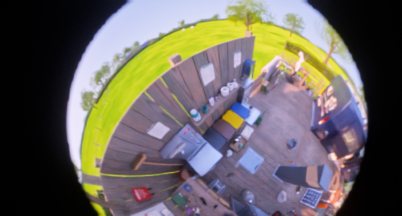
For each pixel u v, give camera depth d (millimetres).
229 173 1826
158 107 639
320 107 1643
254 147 2012
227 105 1801
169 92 643
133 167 609
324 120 1310
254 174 1734
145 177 899
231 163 1923
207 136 1628
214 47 646
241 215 1250
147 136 691
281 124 2158
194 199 954
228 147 2096
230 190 1641
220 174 1839
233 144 2103
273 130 2120
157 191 864
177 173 1835
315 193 783
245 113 1741
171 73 547
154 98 560
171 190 1137
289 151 1802
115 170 421
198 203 922
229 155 1875
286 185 1428
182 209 875
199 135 1573
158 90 550
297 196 1159
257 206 1340
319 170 504
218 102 1173
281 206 1169
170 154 974
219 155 1510
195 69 690
